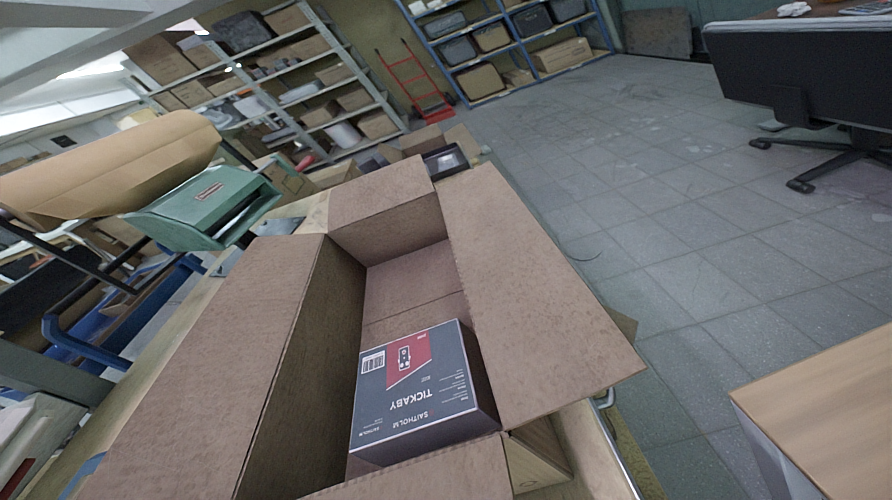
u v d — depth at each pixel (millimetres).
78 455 410
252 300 360
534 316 235
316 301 379
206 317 336
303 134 2954
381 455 266
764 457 262
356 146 3147
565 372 196
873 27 625
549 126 2146
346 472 282
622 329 866
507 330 237
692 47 2249
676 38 2231
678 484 597
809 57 756
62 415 447
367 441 260
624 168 1469
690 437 644
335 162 3123
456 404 260
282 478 238
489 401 277
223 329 324
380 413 275
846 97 752
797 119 883
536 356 212
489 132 2436
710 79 1909
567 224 1289
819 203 979
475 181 437
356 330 408
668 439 653
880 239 832
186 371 283
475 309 266
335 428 300
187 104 2761
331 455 281
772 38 796
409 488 180
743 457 597
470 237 345
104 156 583
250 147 2583
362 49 3246
